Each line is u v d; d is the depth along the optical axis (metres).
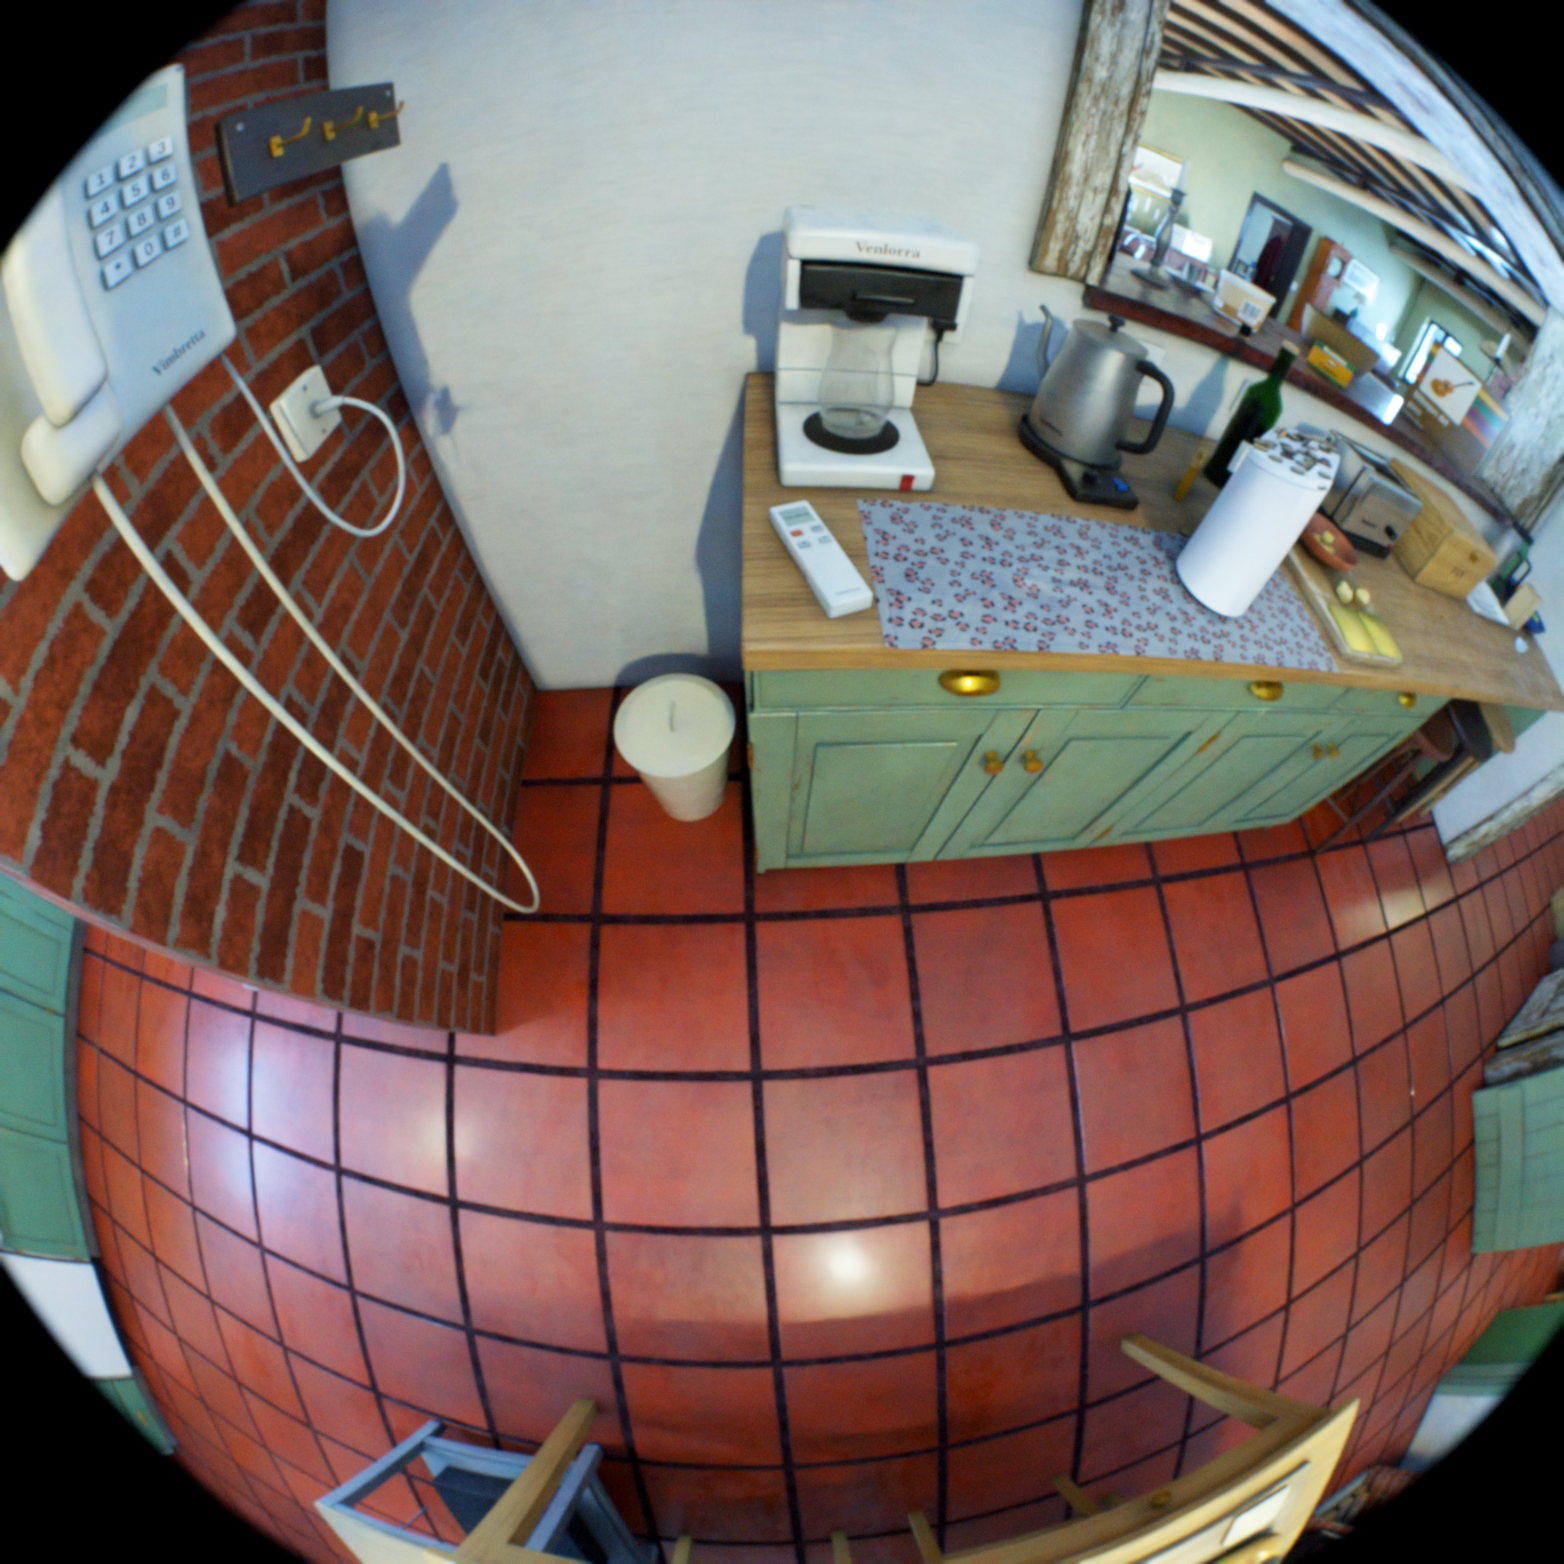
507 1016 1.160
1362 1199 0.868
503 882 1.294
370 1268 0.776
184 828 0.385
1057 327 0.758
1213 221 3.576
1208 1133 1.063
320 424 0.279
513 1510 0.248
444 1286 0.801
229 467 0.401
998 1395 0.741
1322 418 0.801
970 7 0.265
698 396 0.880
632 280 0.673
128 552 0.275
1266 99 1.077
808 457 0.654
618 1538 0.365
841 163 0.527
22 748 0.159
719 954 1.272
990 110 0.428
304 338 0.457
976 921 1.336
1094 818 1.185
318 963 0.600
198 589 0.393
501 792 1.317
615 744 1.514
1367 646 0.611
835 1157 1.065
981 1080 1.154
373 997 0.718
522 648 1.420
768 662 0.571
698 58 0.356
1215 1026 1.200
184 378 0.134
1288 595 0.674
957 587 0.604
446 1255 0.847
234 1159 0.813
